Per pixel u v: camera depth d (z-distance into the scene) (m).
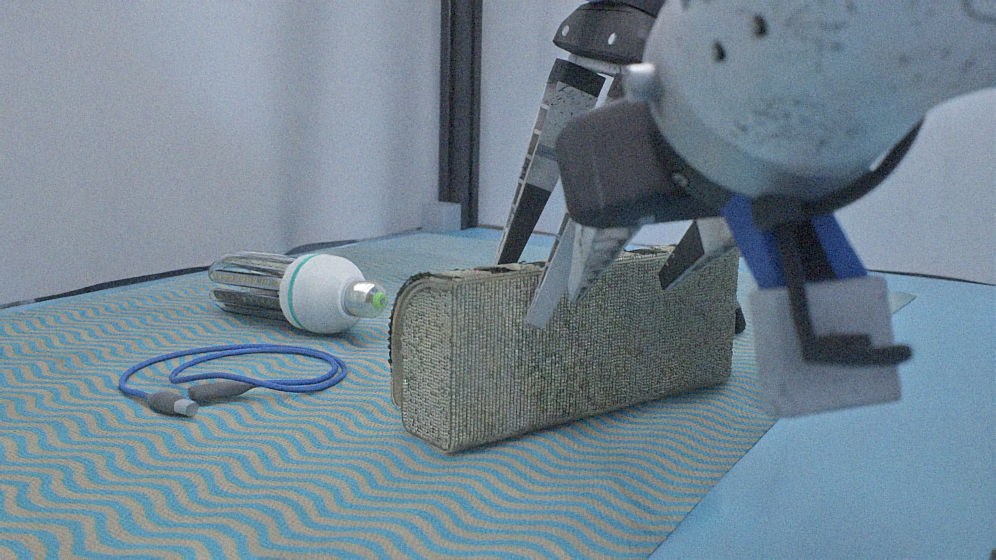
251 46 0.979
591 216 0.320
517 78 1.269
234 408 0.551
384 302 0.682
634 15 0.459
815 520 0.426
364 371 0.629
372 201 1.183
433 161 1.291
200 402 0.560
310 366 0.637
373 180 1.181
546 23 1.224
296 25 1.044
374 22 1.153
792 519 0.426
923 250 1.031
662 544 0.400
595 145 0.321
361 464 0.474
